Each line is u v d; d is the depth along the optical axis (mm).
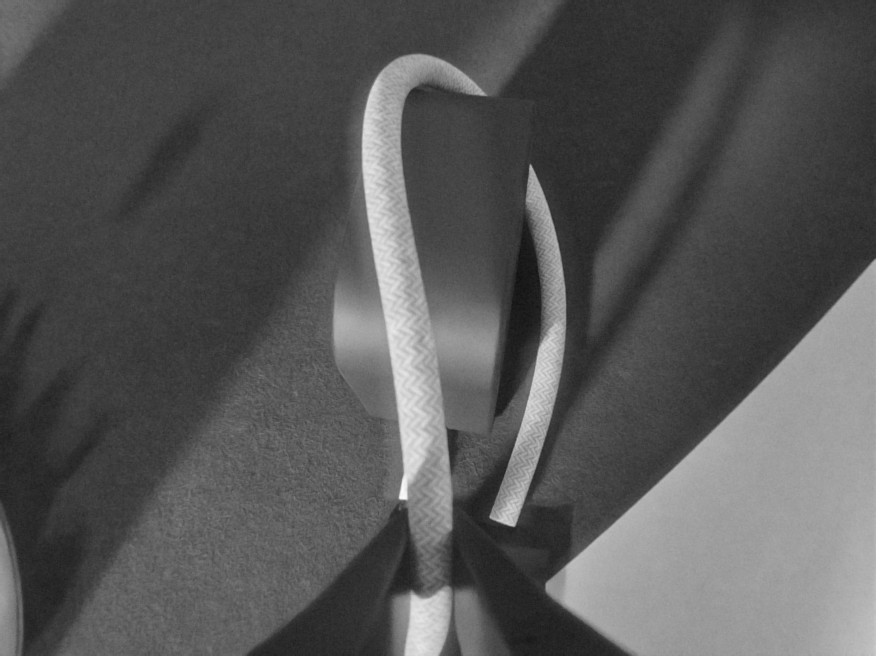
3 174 240
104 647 174
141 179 233
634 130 229
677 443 188
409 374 108
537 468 188
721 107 231
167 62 255
